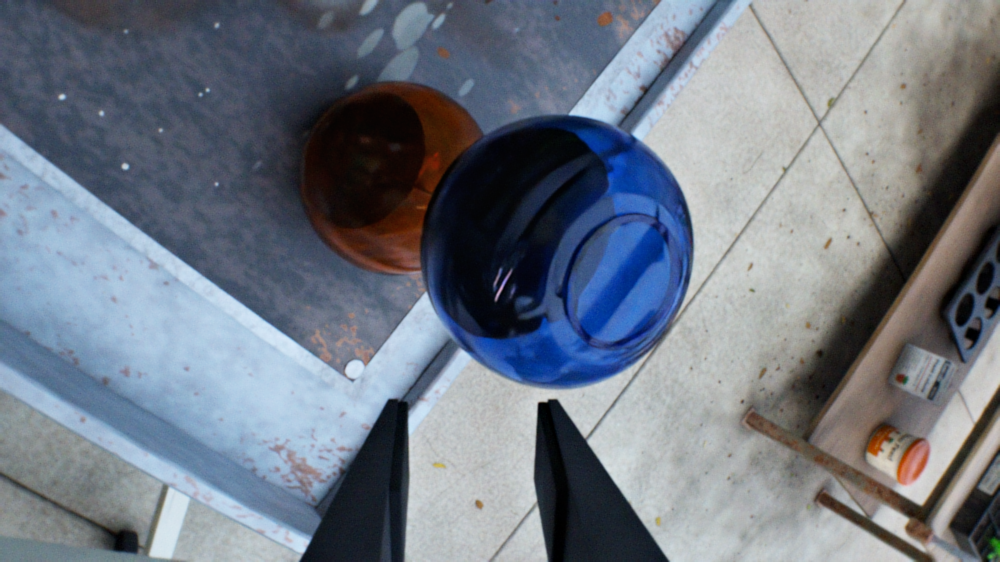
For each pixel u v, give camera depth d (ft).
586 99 1.601
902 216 6.708
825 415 5.995
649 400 5.777
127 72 1.179
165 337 1.358
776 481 6.891
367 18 1.341
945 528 4.985
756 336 6.160
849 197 6.255
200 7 1.203
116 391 1.340
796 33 5.458
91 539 4.046
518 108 1.536
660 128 5.104
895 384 6.248
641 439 5.858
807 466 7.070
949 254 6.269
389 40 1.372
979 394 8.503
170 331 1.359
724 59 5.200
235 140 1.295
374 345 1.535
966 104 6.772
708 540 6.654
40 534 3.895
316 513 1.574
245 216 1.341
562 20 1.525
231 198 1.321
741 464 6.555
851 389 6.072
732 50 5.212
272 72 1.291
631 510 0.424
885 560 8.517
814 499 7.307
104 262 1.270
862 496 6.678
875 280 6.763
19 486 3.786
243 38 1.252
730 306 5.910
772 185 5.764
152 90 1.206
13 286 1.206
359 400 1.584
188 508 4.282
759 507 6.882
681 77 1.672
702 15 1.718
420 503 5.048
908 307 6.161
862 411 6.252
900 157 6.461
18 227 1.185
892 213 6.618
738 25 5.176
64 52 1.123
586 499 0.433
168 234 1.285
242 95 1.279
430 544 5.187
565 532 0.459
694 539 6.551
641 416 5.785
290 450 1.541
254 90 1.286
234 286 1.367
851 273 6.553
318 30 1.307
